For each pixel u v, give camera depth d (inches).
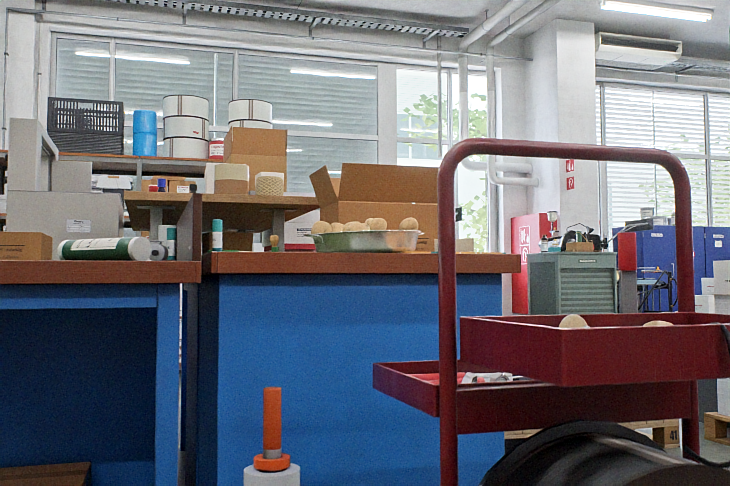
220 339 59.69
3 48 299.66
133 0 311.44
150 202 87.34
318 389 61.87
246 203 88.88
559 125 347.67
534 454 38.50
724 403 140.09
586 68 354.20
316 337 62.10
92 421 78.21
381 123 361.07
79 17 315.28
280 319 61.27
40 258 71.79
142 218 109.86
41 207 96.85
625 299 44.53
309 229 131.95
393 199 81.11
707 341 30.88
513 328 32.66
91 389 78.38
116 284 57.18
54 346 77.54
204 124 253.25
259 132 113.79
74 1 315.07
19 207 96.05
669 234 348.59
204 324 74.42
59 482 68.68
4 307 54.70
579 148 41.42
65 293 56.03
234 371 59.87
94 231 98.66
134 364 79.84
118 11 320.33
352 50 351.94
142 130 243.52
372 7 335.99
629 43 363.92
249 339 60.39
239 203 88.85
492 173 356.57
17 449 75.88
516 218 365.61
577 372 28.91
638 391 41.67
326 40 339.21
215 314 62.84
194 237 57.64
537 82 366.82
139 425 79.61
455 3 331.48
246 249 100.75
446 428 38.02
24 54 301.92
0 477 70.46
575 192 348.05
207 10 323.30
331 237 66.56
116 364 79.29
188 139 248.77
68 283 54.70
